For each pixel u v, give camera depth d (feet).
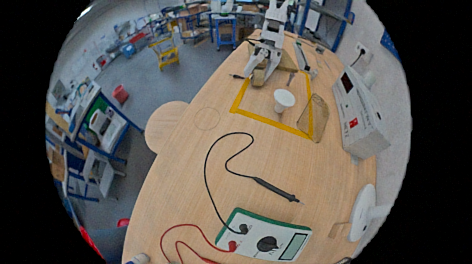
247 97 0.946
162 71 6.161
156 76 5.945
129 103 4.965
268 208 0.537
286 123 0.816
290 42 1.734
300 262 0.245
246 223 0.416
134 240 0.329
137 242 0.327
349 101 0.667
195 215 0.525
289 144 0.733
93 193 2.158
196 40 7.878
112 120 3.232
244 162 0.690
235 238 0.373
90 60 6.681
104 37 7.089
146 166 3.335
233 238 0.374
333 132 0.755
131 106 4.829
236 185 0.621
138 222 0.437
